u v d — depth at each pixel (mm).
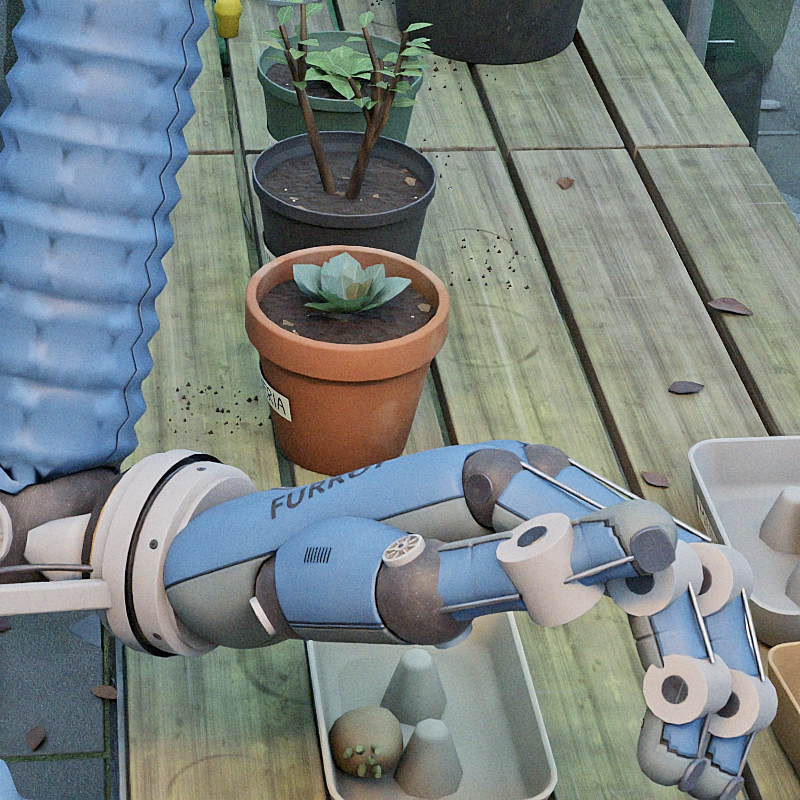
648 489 1160
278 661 1018
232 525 799
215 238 1377
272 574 781
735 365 1302
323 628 761
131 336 863
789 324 1323
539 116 1565
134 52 829
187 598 810
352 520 761
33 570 832
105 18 826
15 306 848
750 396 1273
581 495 737
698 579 724
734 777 738
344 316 1137
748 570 755
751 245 1410
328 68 1393
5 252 851
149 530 826
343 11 1716
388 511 757
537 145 1523
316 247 1172
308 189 1261
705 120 1575
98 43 825
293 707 991
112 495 841
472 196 1448
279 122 1376
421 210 1234
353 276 1139
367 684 1002
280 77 1398
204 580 802
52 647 2210
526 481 741
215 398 1214
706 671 704
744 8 2752
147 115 840
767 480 1155
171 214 1402
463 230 1405
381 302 1109
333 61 1397
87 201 839
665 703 708
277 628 784
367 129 1207
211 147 1491
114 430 873
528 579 692
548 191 1461
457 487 746
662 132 1553
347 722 933
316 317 1135
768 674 977
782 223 1439
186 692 995
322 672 999
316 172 1281
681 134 1552
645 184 1507
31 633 2227
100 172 839
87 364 852
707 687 700
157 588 823
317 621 760
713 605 737
